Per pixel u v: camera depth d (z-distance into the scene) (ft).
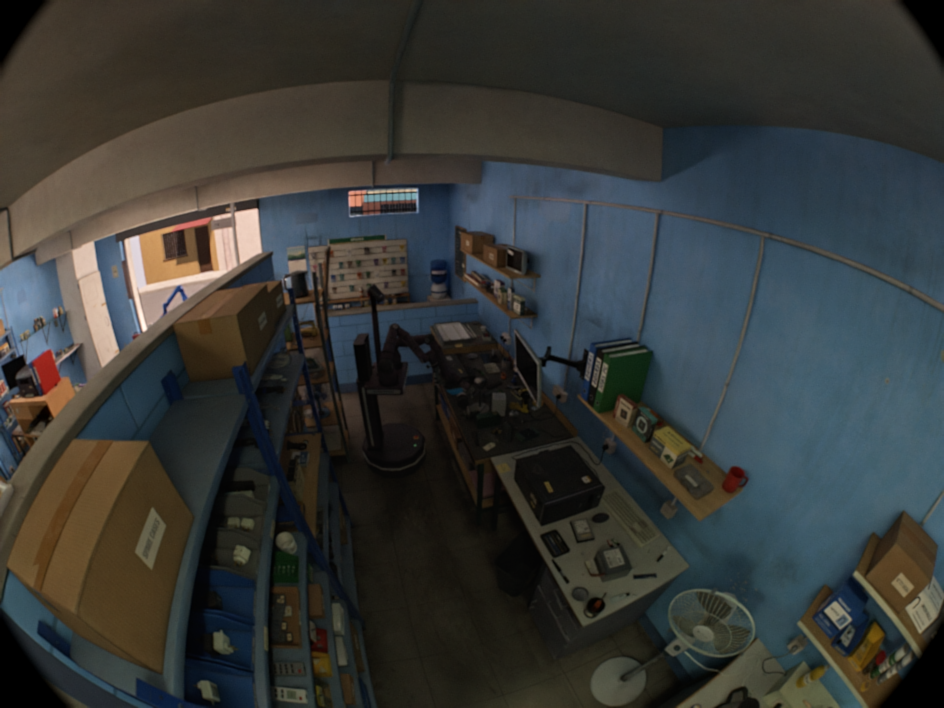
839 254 2.086
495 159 4.108
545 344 9.177
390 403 13.666
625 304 5.938
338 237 16.482
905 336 1.341
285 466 5.618
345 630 4.207
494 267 9.722
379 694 3.973
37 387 3.721
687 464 4.140
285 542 3.649
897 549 0.742
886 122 0.778
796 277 2.713
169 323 2.857
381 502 8.978
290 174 10.173
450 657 4.955
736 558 3.403
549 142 3.870
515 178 9.592
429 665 4.747
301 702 1.690
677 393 4.867
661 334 5.134
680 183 4.201
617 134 4.055
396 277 18.226
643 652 4.595
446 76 3.047
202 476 1.890
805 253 2.534
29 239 1.666
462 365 10.794
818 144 1.938
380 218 16.774
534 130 3.755
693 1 0.978
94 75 0.717
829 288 2.289
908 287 1.231
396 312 13.567
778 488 2.948
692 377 4.544
